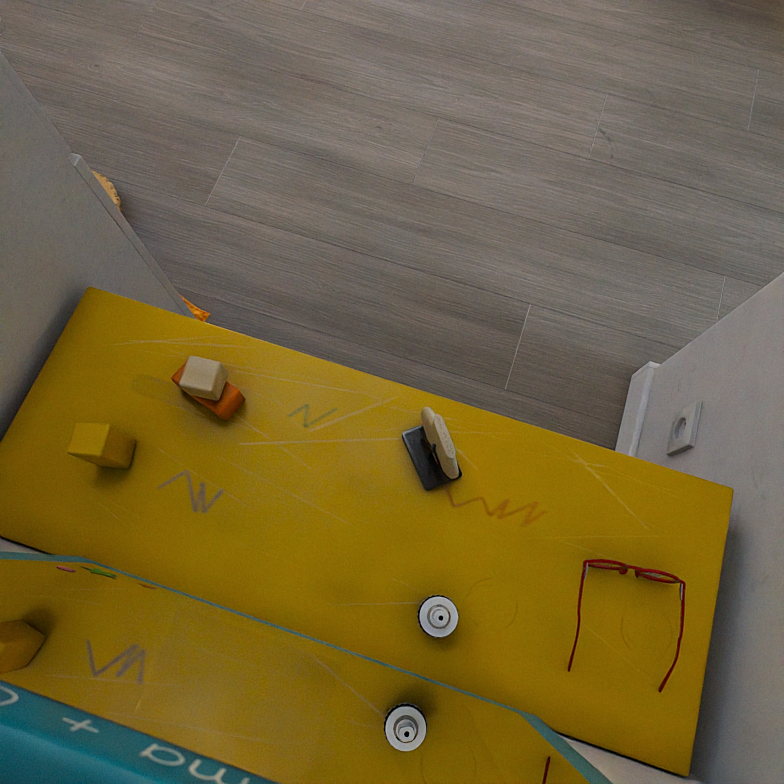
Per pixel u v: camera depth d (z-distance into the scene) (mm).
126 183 1494
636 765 628
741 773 619
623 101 1614
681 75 1647
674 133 1585
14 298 704
